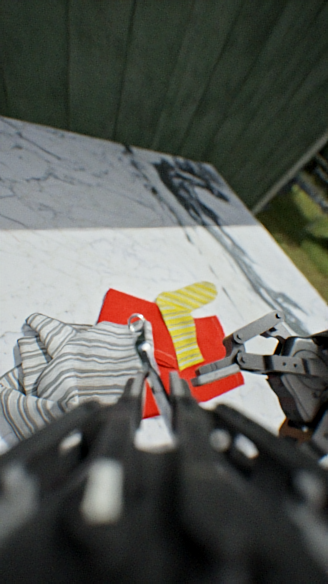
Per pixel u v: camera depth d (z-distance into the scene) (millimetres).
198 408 92
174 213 586
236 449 88
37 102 680
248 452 308
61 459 75
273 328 167
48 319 282
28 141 492
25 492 59
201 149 1119
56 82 657
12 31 539
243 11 693
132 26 619
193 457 58
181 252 503
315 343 163
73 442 213
